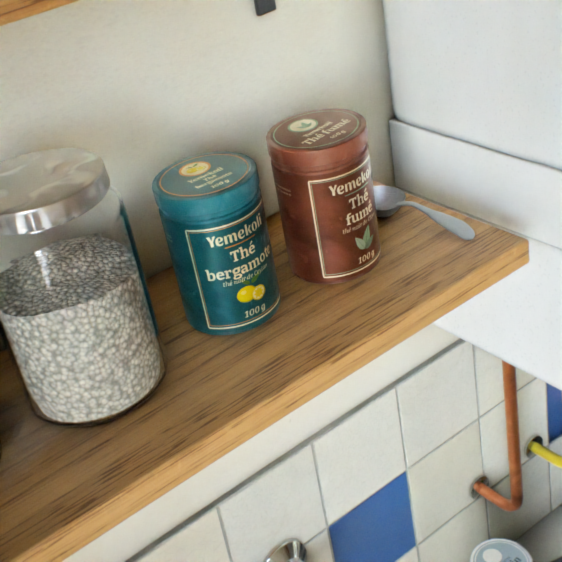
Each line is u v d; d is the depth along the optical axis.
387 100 0.898
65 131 0.711
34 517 0.577
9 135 0.687
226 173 0.670
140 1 0.714
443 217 0.773
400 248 0.768
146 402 0.652
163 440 0.616
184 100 0.764
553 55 0.714
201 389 0.654
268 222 0.843
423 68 0.831
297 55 0.817
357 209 0.712
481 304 0.907
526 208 0.803
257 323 0.703
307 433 0.986
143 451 0.610
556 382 0.870
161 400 0.651
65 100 0.703
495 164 0.810
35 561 0.560
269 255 0.698
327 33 0.829
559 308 0.824
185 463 0.606
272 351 0.678
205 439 0.611
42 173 0.598
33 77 0.683
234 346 0.691
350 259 0.728
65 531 0.566
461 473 1.166
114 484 0.589
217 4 0.754
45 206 0.557
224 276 0.676
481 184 0.835
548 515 1.326
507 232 0.762
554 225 0.786
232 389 0.648
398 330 0.689
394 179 0.939
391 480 1.088
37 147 0.702
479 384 1.128
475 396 1.132
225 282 0.678
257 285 0.691
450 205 0.880
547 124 0.746
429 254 0.753
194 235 0.660
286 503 0.990
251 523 0.967
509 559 1.064
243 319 0.696
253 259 0.680
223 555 0.958
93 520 0.576
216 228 0.656
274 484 0.969
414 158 0.893
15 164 0.617
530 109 0.753
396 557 1.141
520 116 0.765
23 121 0.689
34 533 0.566
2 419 0.664
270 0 0.775
